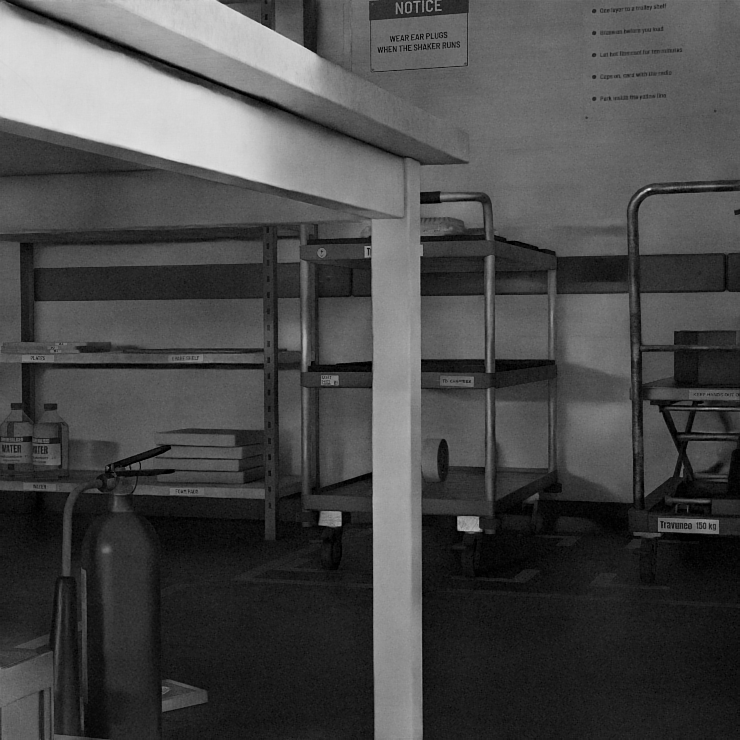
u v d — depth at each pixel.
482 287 4.583
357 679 2.633
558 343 4.533
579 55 4.486
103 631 2.027
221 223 1.436
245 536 4.476
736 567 3.843
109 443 5.046
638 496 3.589
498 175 4.579
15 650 1.187
